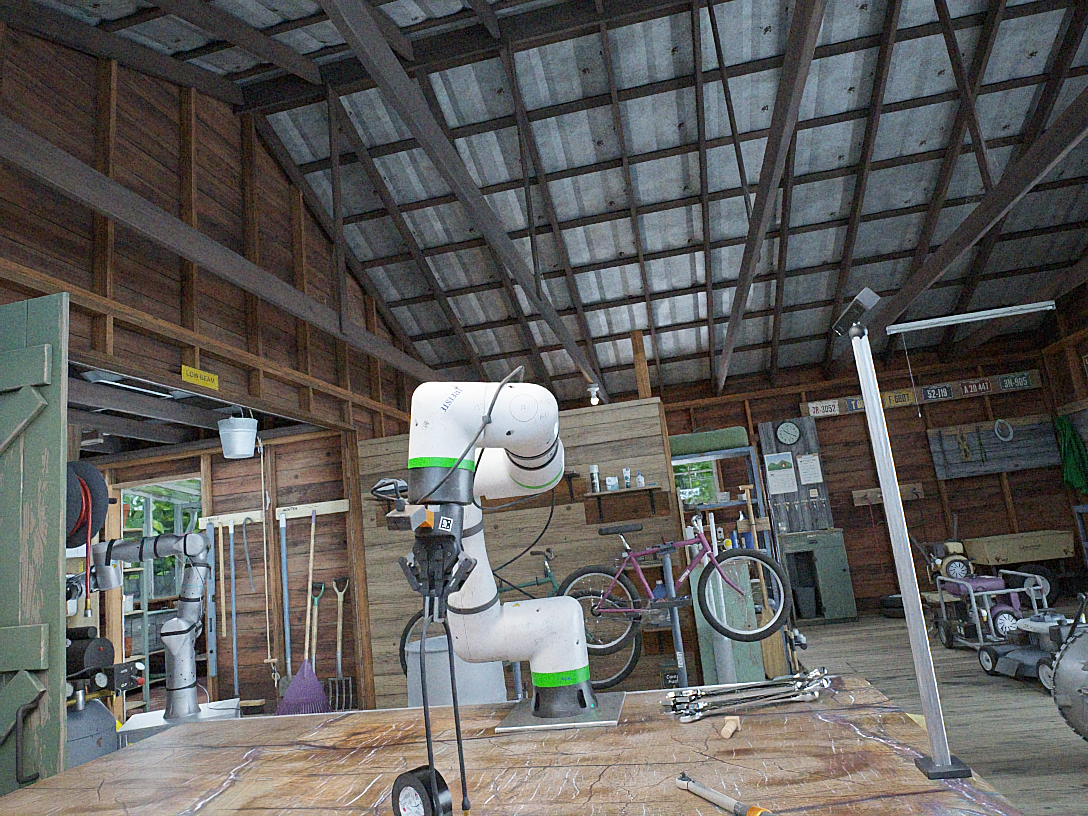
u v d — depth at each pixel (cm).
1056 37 451.4
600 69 466.9
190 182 398.0
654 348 712.7
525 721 152.9
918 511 728.8
